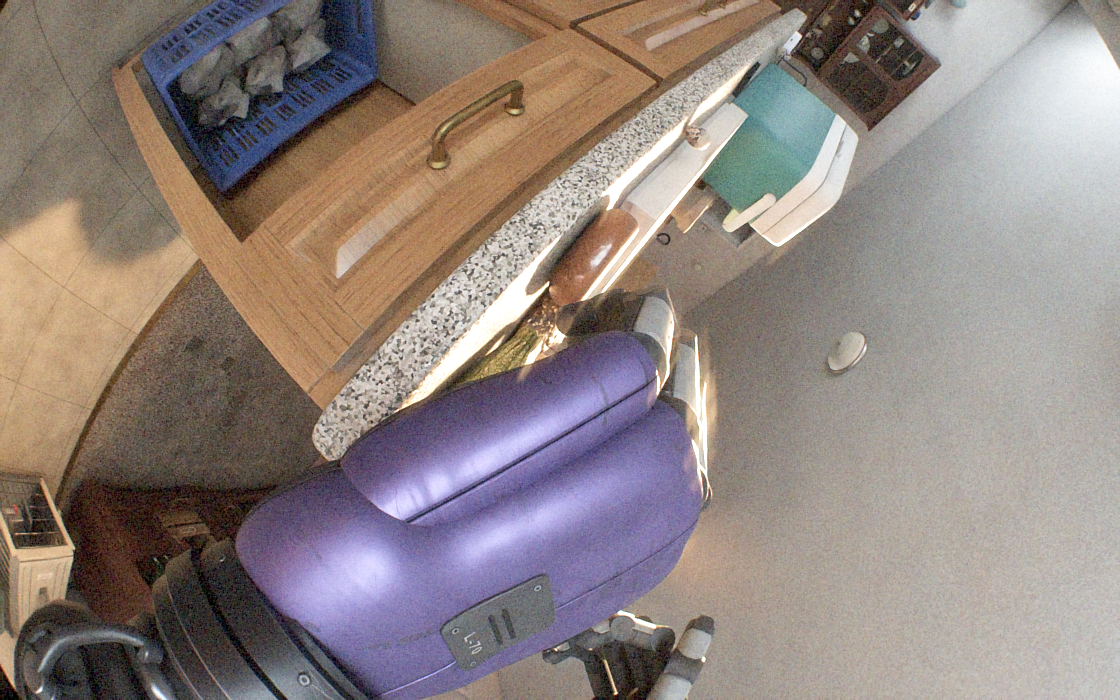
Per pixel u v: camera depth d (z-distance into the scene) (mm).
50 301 340
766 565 1752
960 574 799
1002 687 355
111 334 587
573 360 135
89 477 591
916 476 1287
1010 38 1464
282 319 260
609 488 129
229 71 417
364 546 88
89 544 494
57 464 429
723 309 5996
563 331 254
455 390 125
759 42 506
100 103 276
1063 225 934
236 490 1737
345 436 216
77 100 213
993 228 1502
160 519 904
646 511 141
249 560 77
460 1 442
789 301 3901
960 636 631
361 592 83
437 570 98
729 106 592
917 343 1773
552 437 121
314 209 271
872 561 1208
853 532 1414
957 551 873
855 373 2180
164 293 739
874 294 2483
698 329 6522
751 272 5958
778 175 728
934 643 701
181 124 337
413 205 301
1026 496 715
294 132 568
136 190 493
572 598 130
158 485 1015
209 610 58
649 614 2229
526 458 117
